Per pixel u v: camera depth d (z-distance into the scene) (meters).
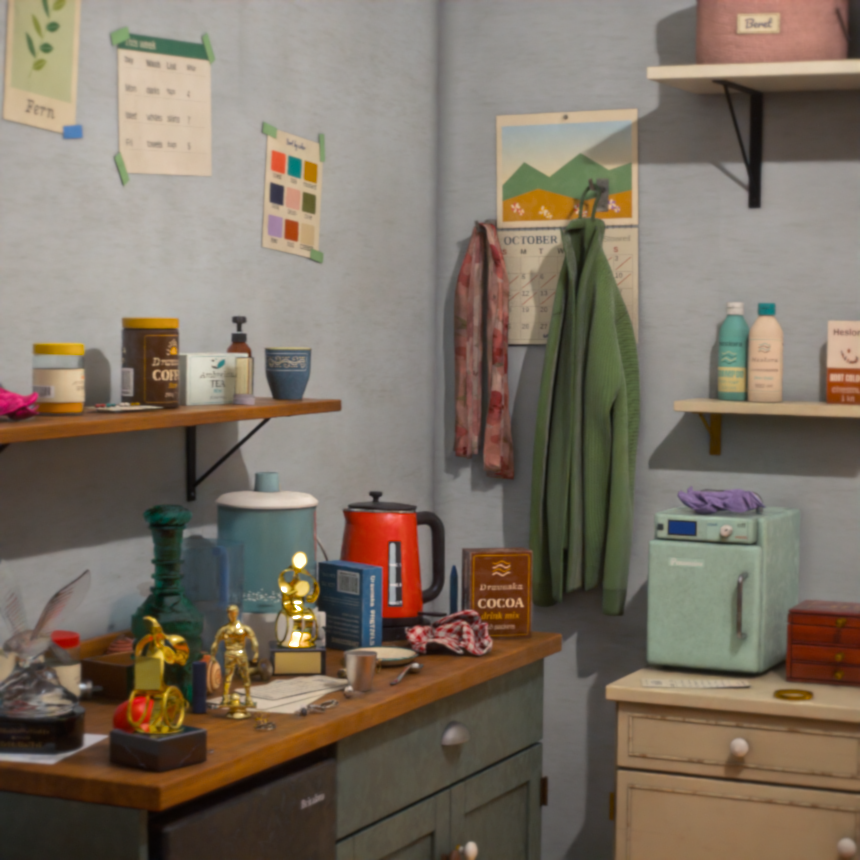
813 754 3.634
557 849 4.337
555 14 4.244
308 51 3.846
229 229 3.614
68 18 3.158
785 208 4.069
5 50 3.023
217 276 3.584
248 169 3.665
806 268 4.058
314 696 3.100
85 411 3.085
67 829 2.585
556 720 4.323
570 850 4.325
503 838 3.603
